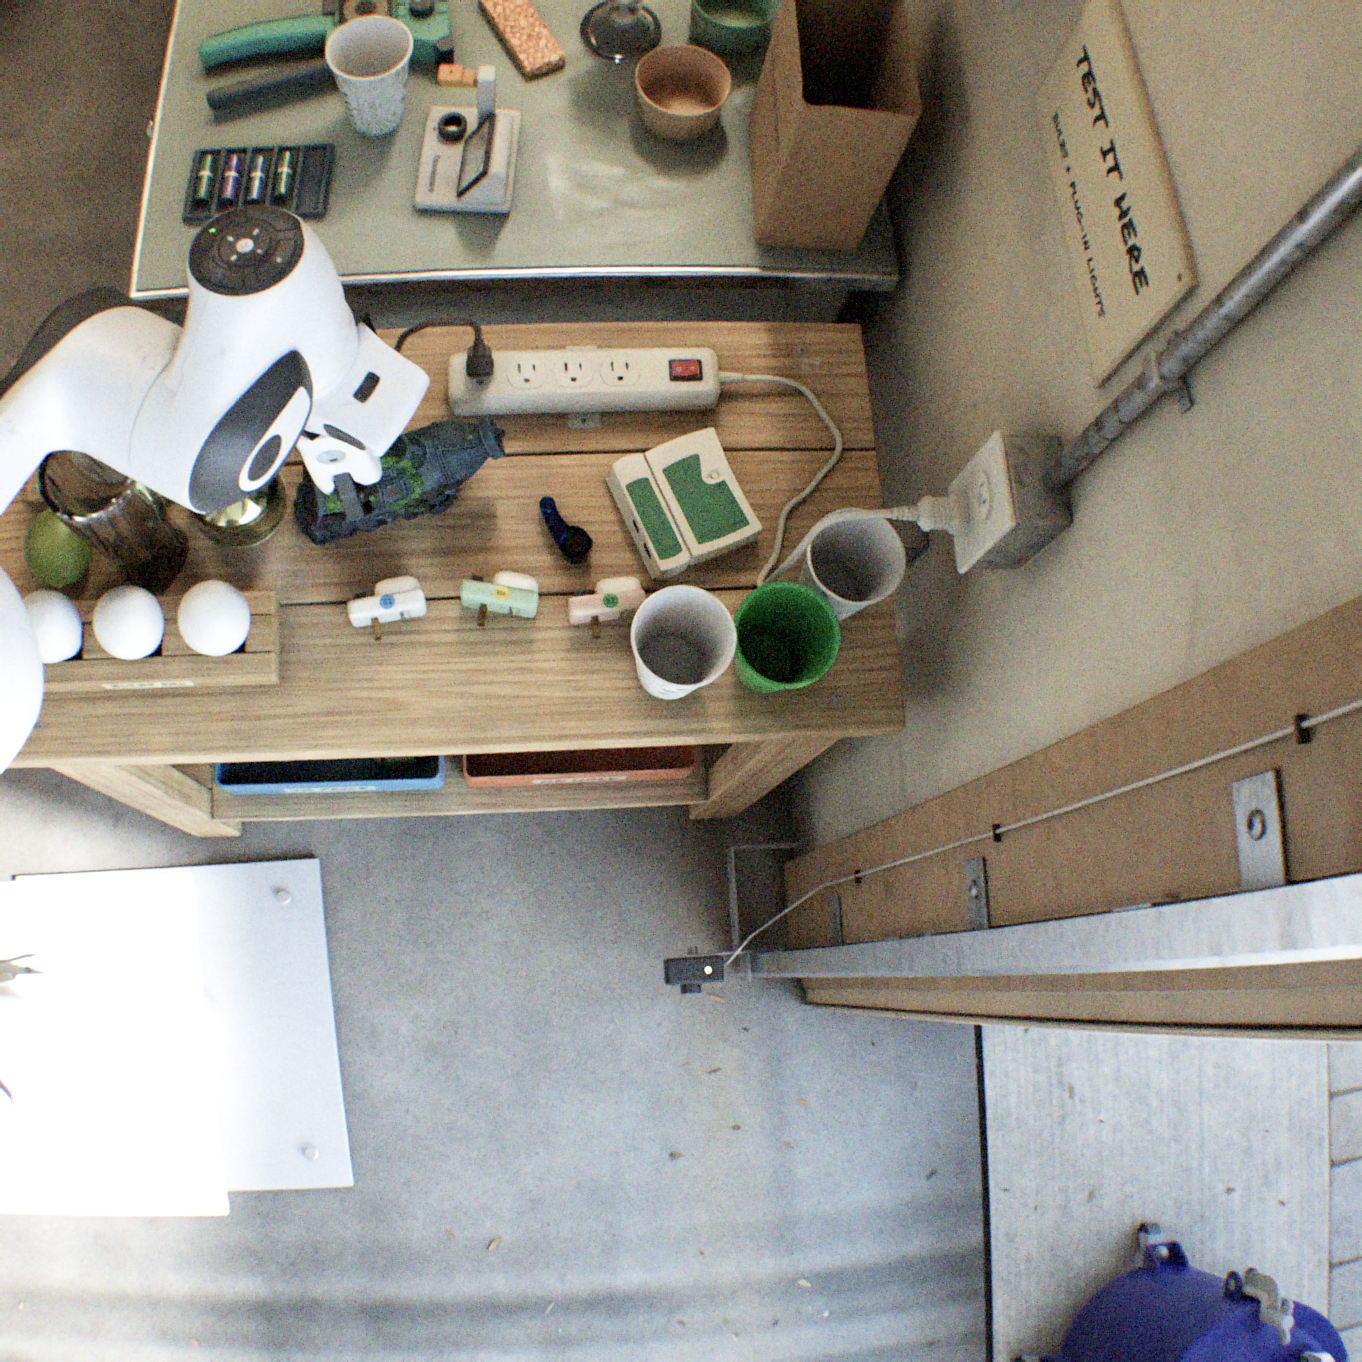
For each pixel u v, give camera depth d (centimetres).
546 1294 169.6
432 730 110.5
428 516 114.3
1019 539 92.7
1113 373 81.4
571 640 113.4
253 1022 172.0
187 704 108.5
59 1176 116.1
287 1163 168.4
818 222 116.8
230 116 118.6
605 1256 171.7
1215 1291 152.2
